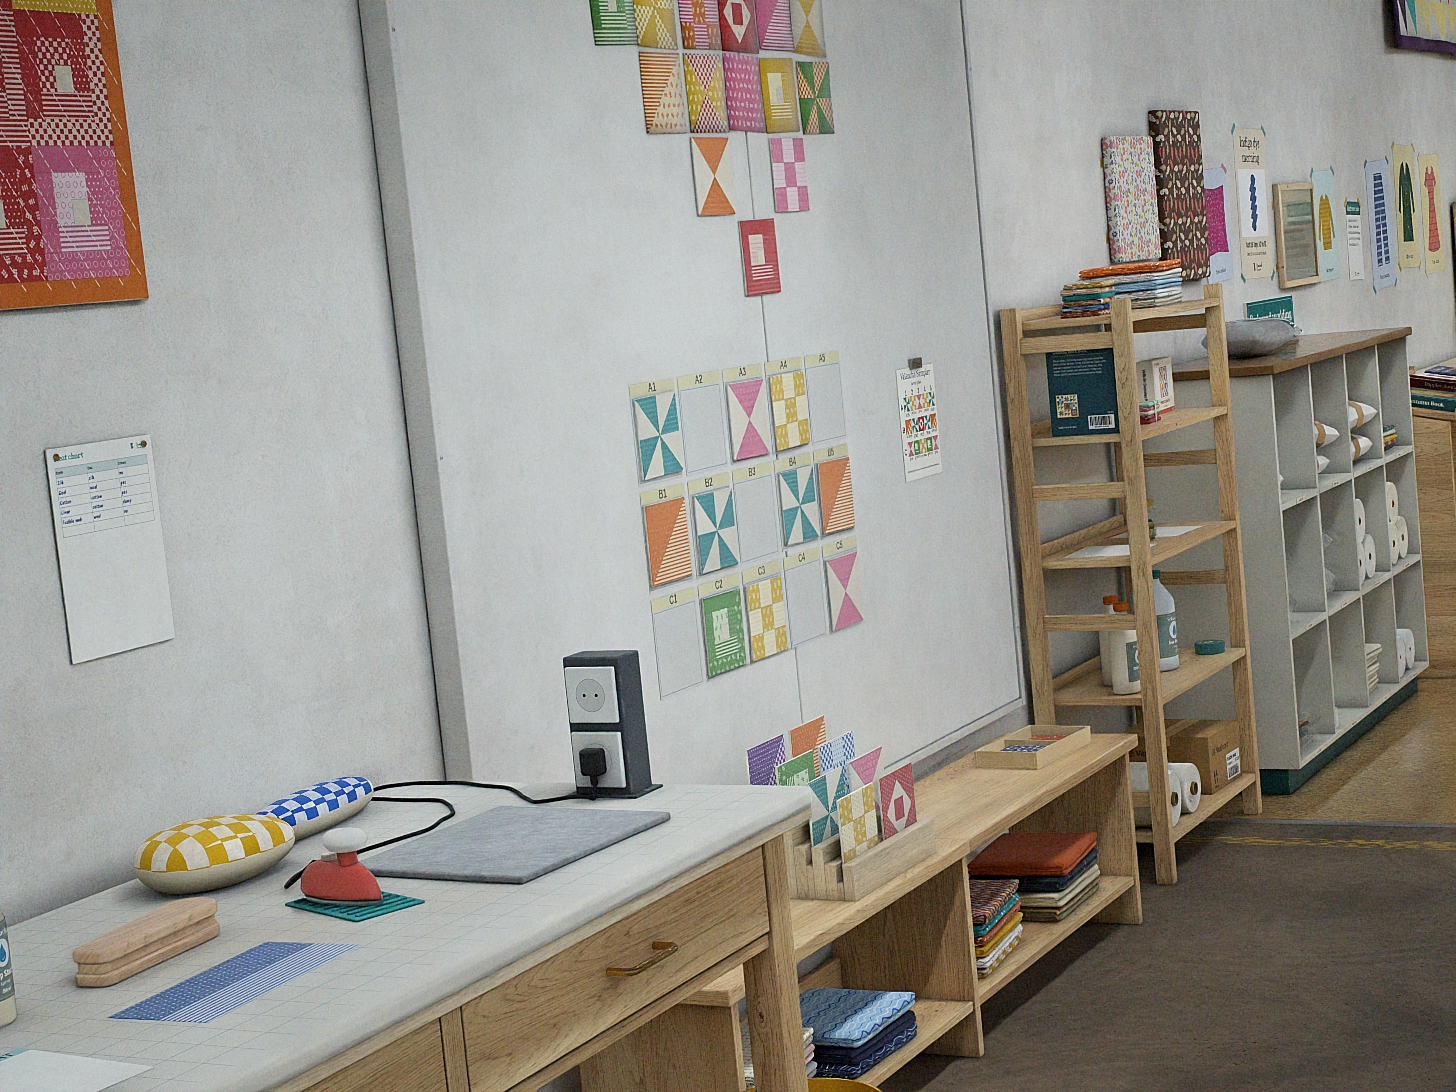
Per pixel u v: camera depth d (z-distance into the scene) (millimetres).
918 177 5863
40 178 3393
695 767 4836
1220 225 8071
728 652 4953
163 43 3640
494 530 4255
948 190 6016
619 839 3393
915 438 5794
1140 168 7306
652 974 3316
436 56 4153
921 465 5818
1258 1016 5238
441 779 4183
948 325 5989
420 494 4131
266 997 2793
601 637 4548
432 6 4148
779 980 3622
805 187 5326
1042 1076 4991
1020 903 5528
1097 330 7042
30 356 3383
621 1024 3252
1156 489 7266
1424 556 8755
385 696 4054
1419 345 10420
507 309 4313
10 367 3350
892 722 5634
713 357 4956
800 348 5294
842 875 4719
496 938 2949
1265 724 7210
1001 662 6207
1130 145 7236
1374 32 9920
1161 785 6330
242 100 3791
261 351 3809
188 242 3672
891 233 5719
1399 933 5741
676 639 4786
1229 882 6326
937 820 5292
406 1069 2831
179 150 3662
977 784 5610
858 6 5604
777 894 3625
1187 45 7837
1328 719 7535
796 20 5324
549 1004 3094
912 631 5746
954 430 5999
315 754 3890
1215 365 6894
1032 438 6418
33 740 3363
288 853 3533
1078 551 6564
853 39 5576
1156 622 6683
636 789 3693
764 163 5177
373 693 4026
